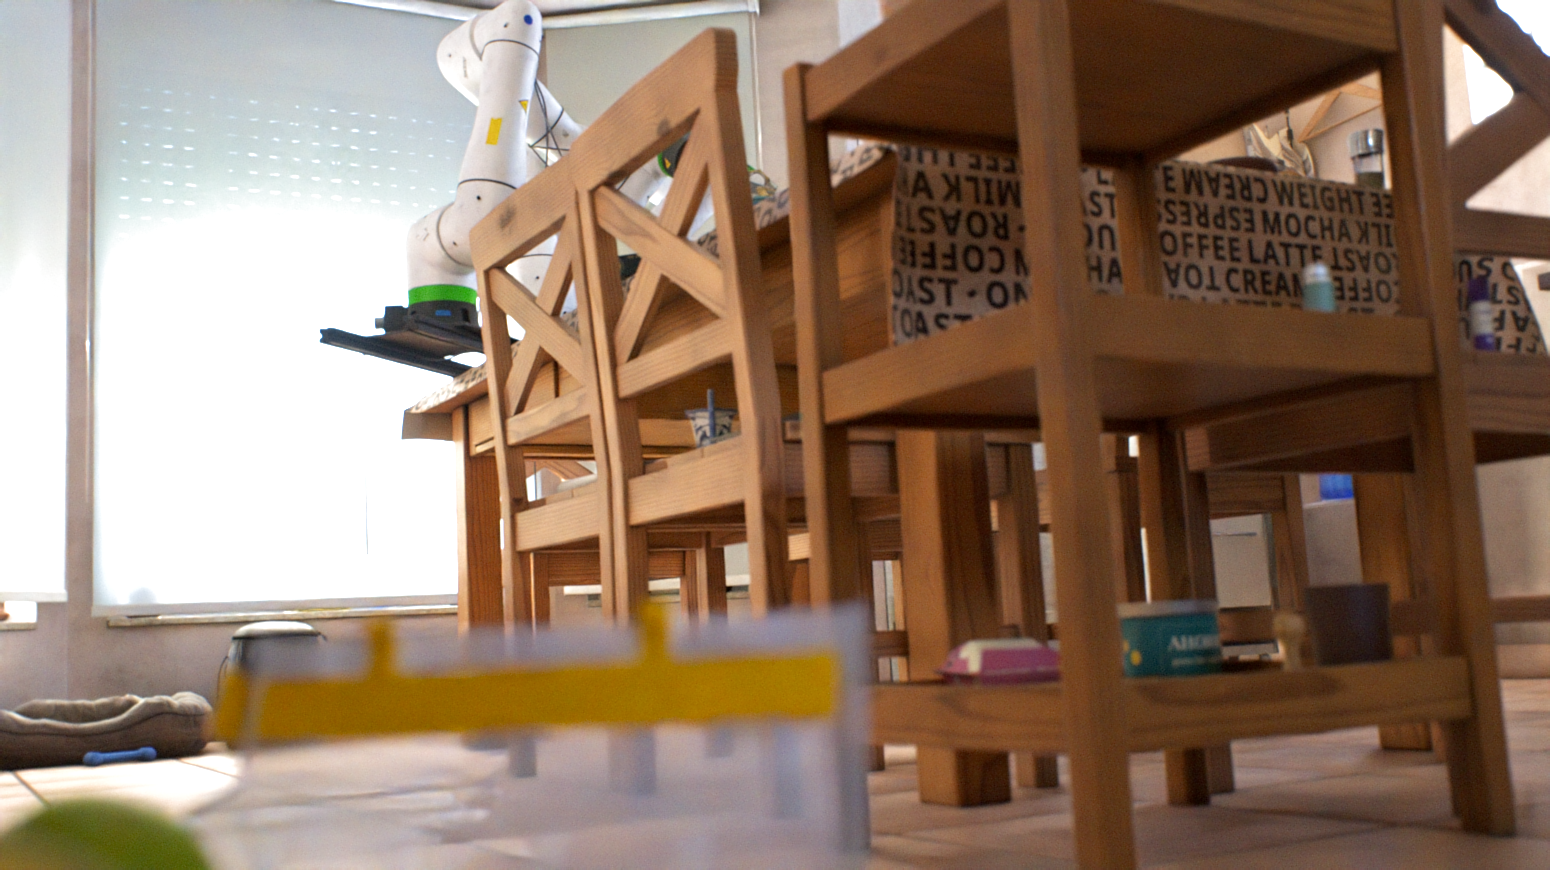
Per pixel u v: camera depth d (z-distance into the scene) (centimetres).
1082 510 115.4
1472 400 150.8
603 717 52.0
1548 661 384.9
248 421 446.0
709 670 52.0
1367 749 219.0
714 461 190.2
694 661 52.2
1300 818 149.8
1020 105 121.7
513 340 303.2
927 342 133.5
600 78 503.0
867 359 142.0
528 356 247.8
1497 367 153.1
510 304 252.6
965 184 179.8
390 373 468.0
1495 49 156.2
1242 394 154.9
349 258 467.0
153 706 363.4
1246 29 138.6
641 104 200.4
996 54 141.4
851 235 198.2
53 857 43.7
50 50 429.8
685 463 197.6
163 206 443.3
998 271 180.3
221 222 450.5
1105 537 116.1
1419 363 136.8
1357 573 437.8
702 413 208.1
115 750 357.9
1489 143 155.3
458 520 337.5
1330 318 132.2
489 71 294.0
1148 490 169.7
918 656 181.1
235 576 438.2
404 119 481.7
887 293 188.3
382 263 471.7
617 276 218.0
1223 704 120.1
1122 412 163.4
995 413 158.9
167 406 436.0
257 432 446.8
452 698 53.4
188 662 432.8
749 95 496.4
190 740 369.3
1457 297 222.1
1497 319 217.0
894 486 187.7
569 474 407.8
